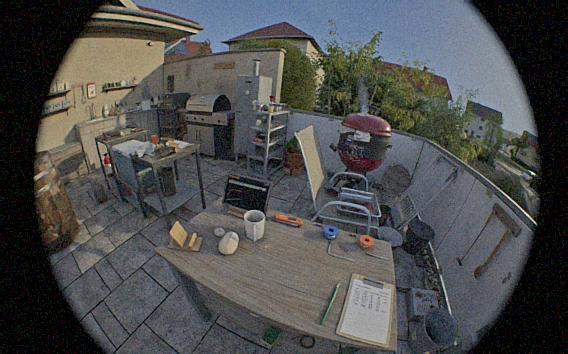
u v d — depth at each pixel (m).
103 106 2.441
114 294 0.807
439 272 1.215
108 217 1.460
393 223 1.934
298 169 2.931
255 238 0.649
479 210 0.940
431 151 2.059
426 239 1.374
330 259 0.649
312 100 4.437
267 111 2.384
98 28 1.591
